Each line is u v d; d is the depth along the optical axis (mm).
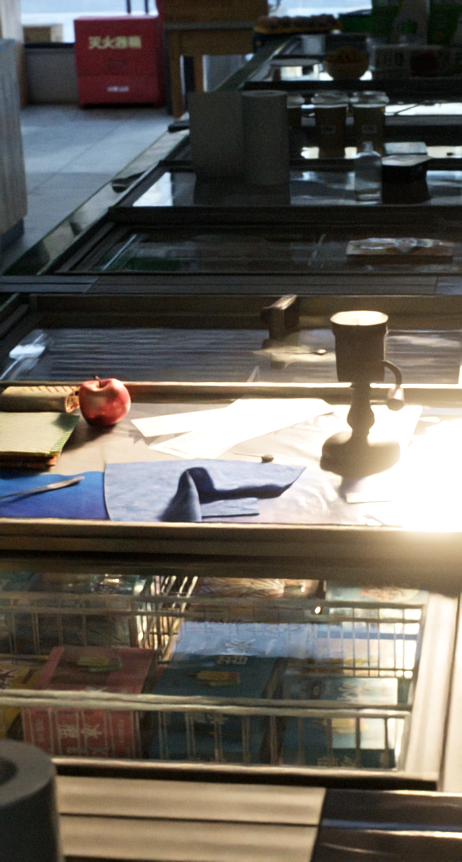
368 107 4694
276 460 2382
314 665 2149
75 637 2369
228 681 2016
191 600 2143
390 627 2300
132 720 1897
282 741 2130
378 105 4721
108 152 9089
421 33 6717
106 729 1957
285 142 4142
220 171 4266
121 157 8941
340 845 1477
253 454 2407
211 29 7881
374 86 5651
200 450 2426
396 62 5941
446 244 3580
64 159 8943
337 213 3836
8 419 2510
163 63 10494
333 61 5701
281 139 4128
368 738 1966
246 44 7884
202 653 2086
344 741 1961
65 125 9954
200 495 2262
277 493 2266
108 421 2525
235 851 1477
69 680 2032
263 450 2421
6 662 2342
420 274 3298
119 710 1959
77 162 8851
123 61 10325
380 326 2303
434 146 4900
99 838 1501
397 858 1455
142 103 10633
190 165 4425
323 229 3839
